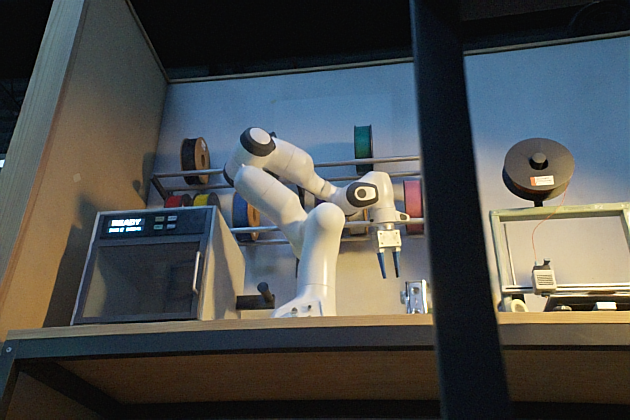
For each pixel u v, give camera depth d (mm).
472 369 406
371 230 2490
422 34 558
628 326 1464
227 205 2661
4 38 3750
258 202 1873
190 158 2566
